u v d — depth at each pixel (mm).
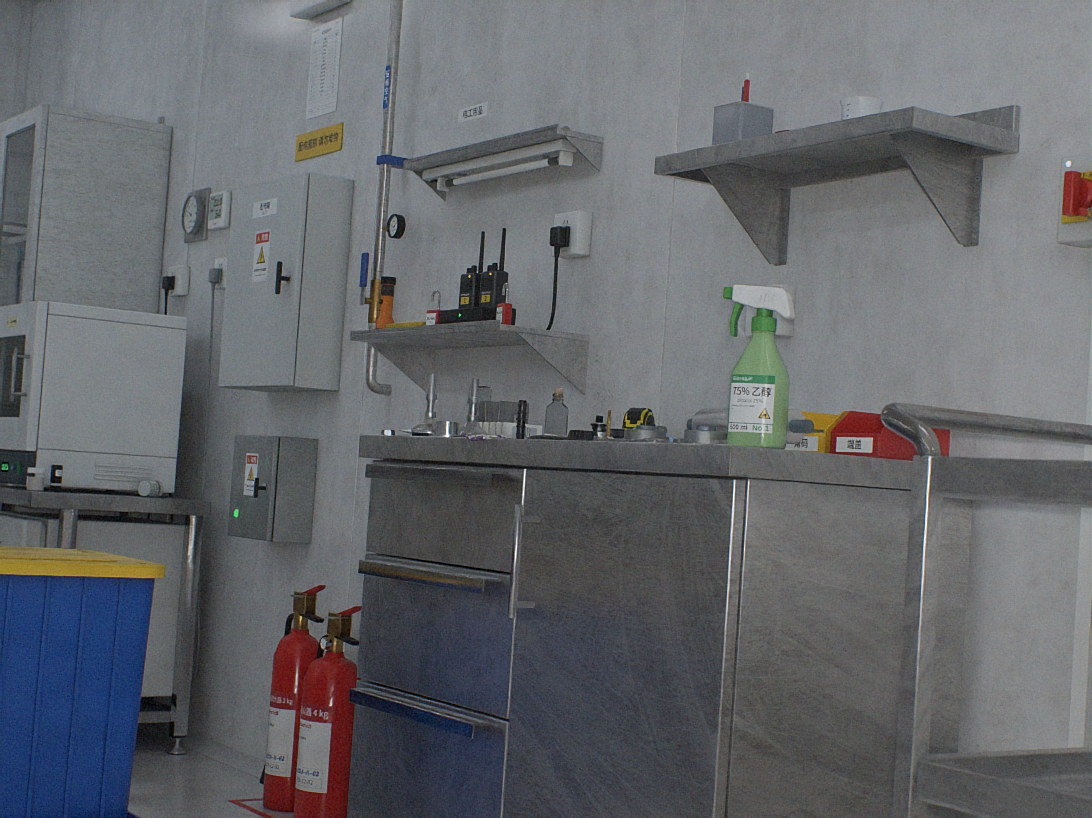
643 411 3032
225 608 4656
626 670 2371
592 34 3427
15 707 2870
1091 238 2309
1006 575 2459
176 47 5278
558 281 3458
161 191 5226
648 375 3188
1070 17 2443
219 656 4664
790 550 2267
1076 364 2387
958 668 2449
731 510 2215
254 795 4095
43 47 6379
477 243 3727
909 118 2382
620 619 2391
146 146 5199
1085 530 2332
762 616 2240
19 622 2868
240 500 4342
